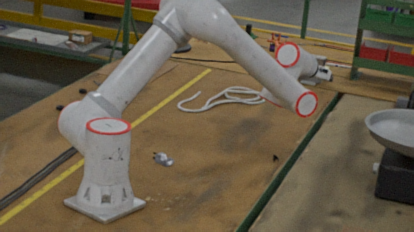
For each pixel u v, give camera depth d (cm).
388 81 346.9
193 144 261.6
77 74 607.0
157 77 323.5
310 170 250.0
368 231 213.0
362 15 339.4
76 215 209.5
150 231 204.9
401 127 245.8
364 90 331.9
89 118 213.3
